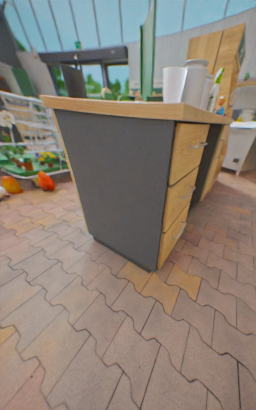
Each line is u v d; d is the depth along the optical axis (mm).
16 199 1619
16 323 710
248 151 2578
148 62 457
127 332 683
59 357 622
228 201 1907
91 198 859
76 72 622
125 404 543
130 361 614
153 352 637
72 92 645
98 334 674
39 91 7242
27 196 1689
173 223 785
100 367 601
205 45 1506
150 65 435
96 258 1008
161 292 837
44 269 926
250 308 811
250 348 681
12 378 590
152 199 606
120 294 815
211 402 561
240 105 3678
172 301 801
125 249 921
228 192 2168
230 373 616
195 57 1572
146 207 647
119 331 685
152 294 824
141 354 630
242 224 1474
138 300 794
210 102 1079
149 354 632
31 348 644
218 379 601
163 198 573
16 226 1252
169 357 629
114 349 638
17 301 781
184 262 1023
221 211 1672
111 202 772
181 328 708
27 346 649
